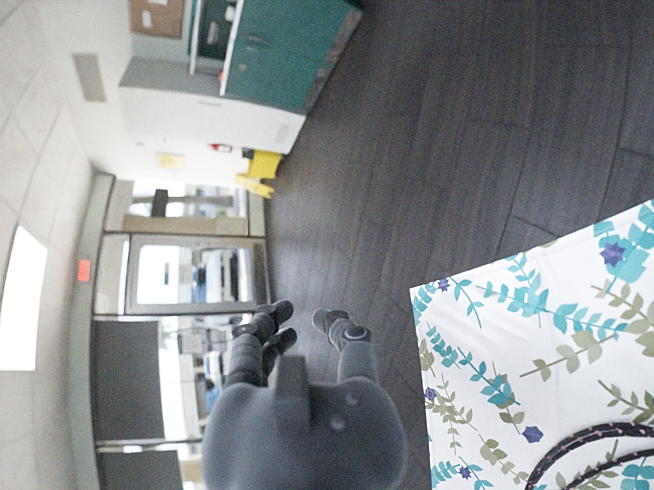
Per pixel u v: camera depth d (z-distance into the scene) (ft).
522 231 2.413
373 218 5.007
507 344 0.538
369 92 5.128
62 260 6.918
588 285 0.370
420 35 3.690
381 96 4.759
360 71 5.438
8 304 3.715
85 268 8.145
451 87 3.237
